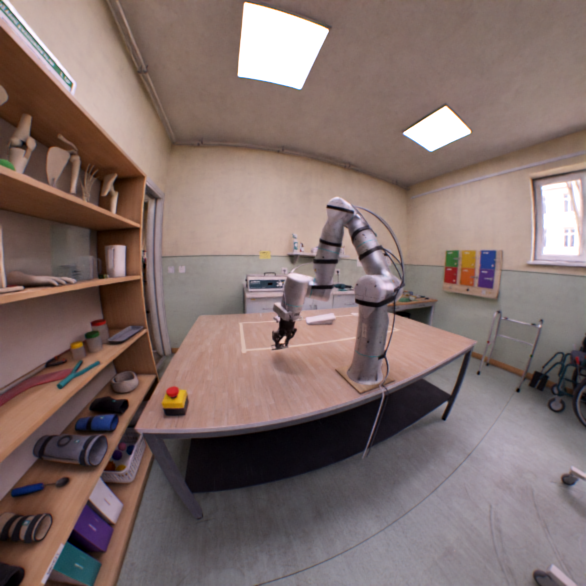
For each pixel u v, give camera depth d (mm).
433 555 279
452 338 1018
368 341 629
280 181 2269
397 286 637
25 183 193
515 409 871
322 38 635
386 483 672
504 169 1283
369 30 543
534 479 361
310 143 2018
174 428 393
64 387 341
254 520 518
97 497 305
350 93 1130
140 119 963
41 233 409
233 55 764
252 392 608
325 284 818
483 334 1796
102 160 560
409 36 514
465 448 738
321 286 818
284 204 2340
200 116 1386
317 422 984
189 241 2053
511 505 319
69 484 245
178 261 2047
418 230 2849
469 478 544
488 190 1555
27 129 188
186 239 2037
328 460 709
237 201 2152
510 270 1446
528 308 1245
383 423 920
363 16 463
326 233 774
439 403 991
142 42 498
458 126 1130
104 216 574
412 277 3081
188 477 553
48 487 200
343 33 594
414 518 451
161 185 1720
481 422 891
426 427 1013
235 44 678
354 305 2223
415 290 3024
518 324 1351
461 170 1848
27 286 311
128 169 708
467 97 797
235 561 335
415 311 3027
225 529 458
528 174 1040
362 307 630
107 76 478
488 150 1289
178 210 1943
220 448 751
